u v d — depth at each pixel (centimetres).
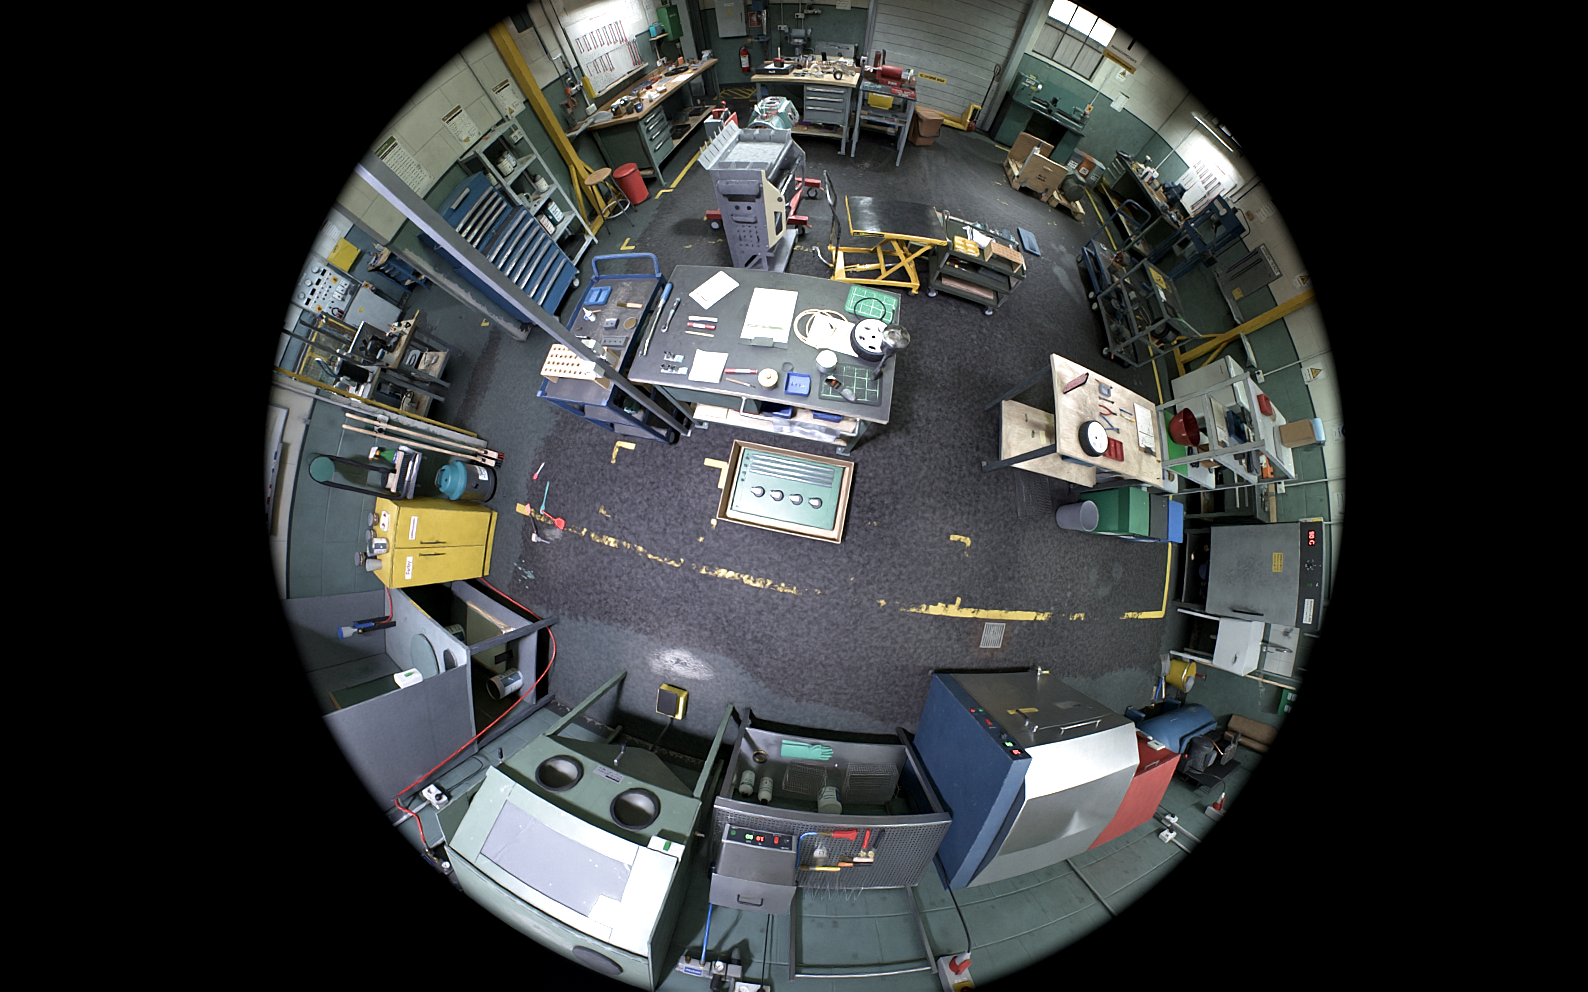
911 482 197.0
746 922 54.0
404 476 110.9
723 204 144.7
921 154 271.1
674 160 262.2
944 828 83.4
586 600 178.8
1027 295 230.1
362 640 70.6
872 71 173.4
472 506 171.9
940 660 176.5
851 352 119.4
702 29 193.3
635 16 109.9
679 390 137.3
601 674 169.5
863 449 200.2
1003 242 176.8
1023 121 243.9
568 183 184.9
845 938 48.9
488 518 176.1
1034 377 148.8
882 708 170.5
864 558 188.3
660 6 119.3
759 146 133.3
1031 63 169.5
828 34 210.7
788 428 122.2
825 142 269.6
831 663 176.2
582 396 119.8
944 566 187.8
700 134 275.7
